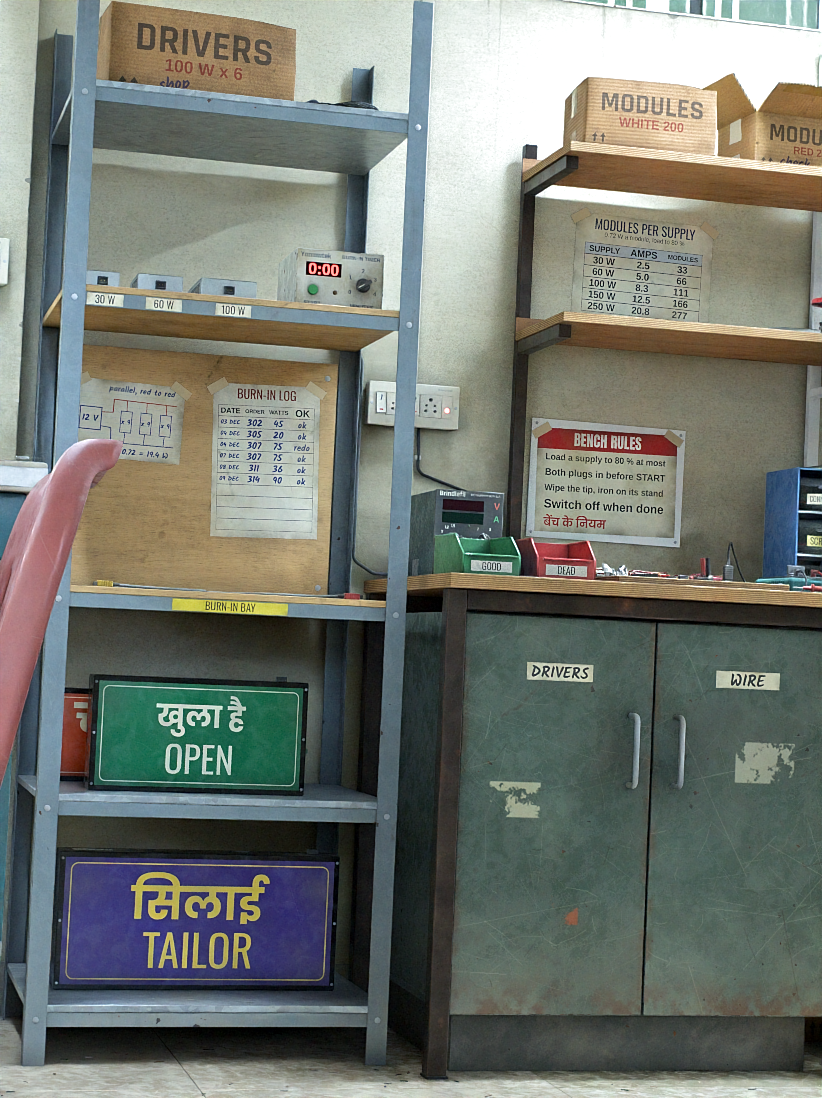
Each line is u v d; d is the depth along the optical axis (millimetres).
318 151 4148
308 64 4343
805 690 3905
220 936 3899
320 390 4292
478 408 4406
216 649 4256
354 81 4342
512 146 4443
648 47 4524
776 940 3874
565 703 3792
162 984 3870
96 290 3725
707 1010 3837
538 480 4428
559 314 4113
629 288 4494
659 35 4531
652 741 3834
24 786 3955
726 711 3866
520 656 3775
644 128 4154
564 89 4475
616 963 3799
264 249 4308
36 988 3656
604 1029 3842
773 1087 3761
